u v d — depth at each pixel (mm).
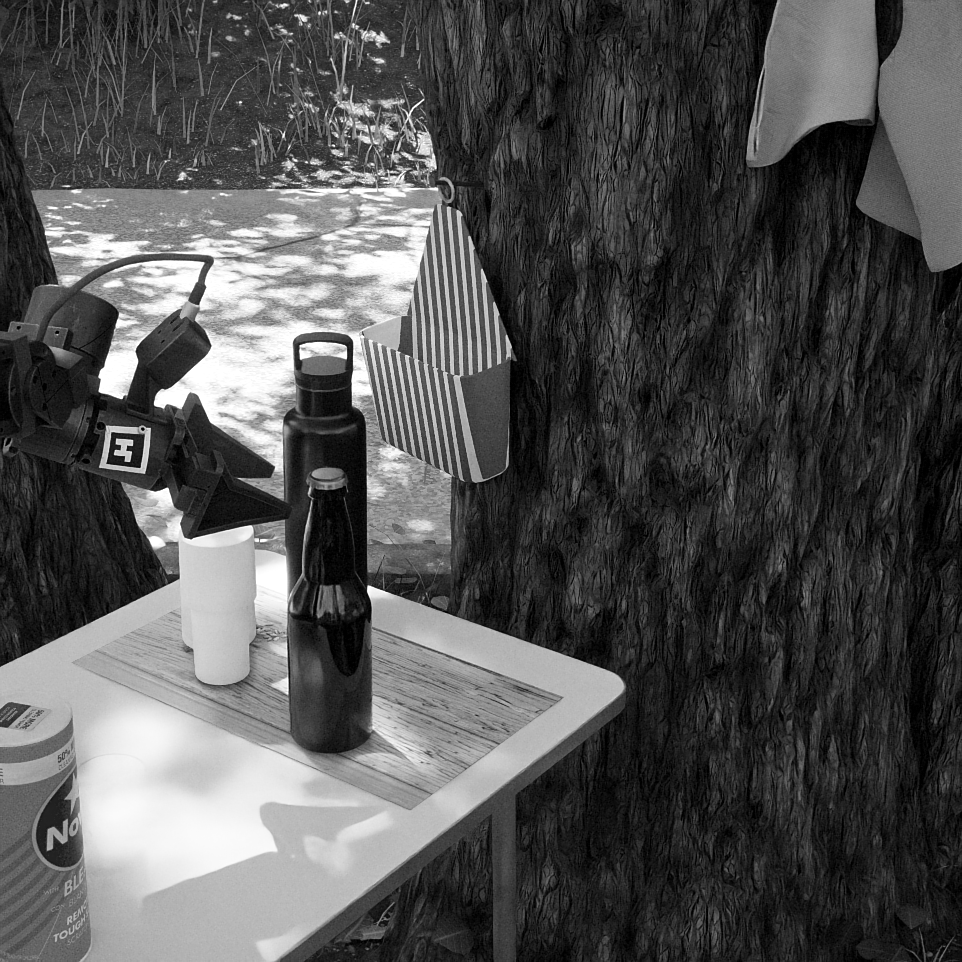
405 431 1845
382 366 1826
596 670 1486
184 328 1188
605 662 1904
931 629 2196
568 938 2000
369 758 1347
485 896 2017
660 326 1733
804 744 1973
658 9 1609
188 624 1491
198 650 1434
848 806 2077
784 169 1721
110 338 1218
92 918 1158
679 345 1739
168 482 1203
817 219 1743
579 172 1695
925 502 2177
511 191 1765
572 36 1647
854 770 2084
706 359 1753
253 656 1495
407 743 1368
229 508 1227
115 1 6968
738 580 1868
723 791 1933
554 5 1637
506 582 1933
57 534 2472
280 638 1526
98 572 2527
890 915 2178
